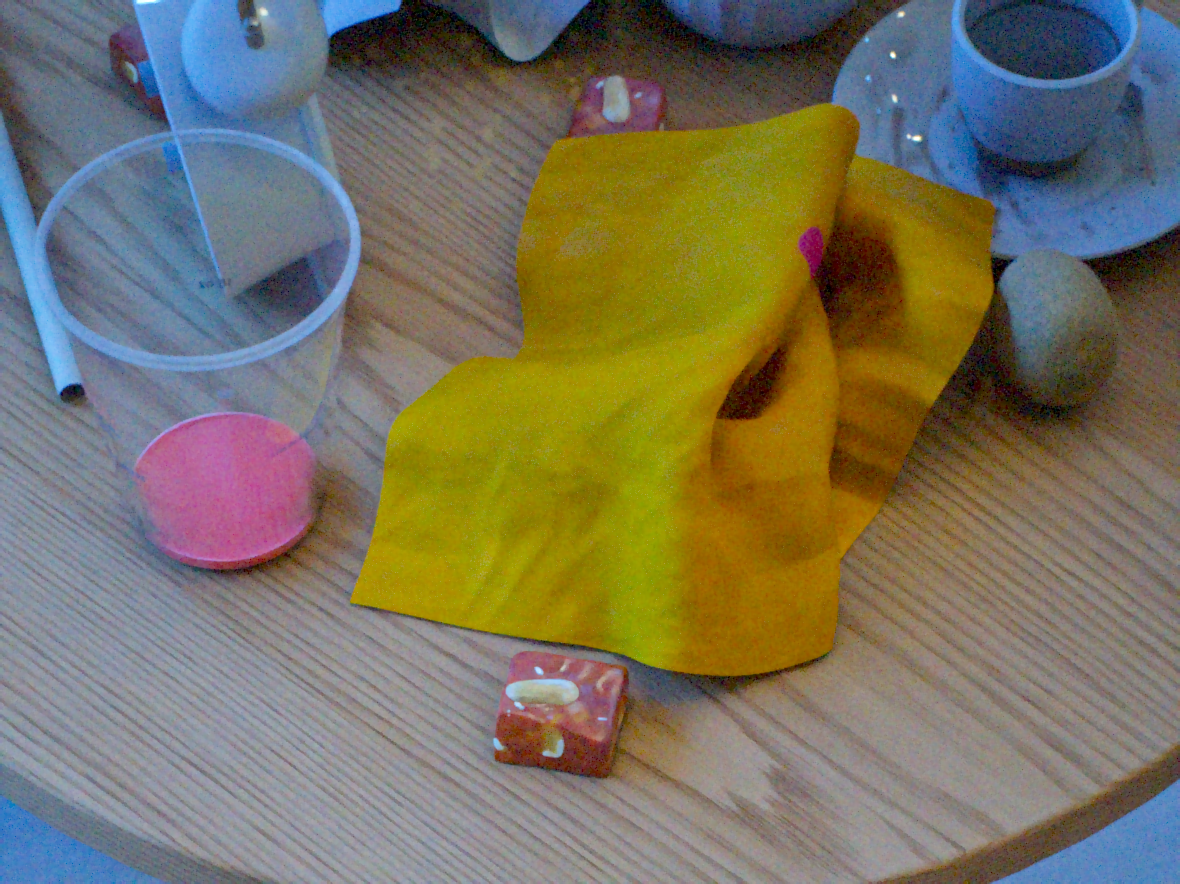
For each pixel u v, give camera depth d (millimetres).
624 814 1079
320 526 1144
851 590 1127
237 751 1094
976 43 1216
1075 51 1221
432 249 1213
